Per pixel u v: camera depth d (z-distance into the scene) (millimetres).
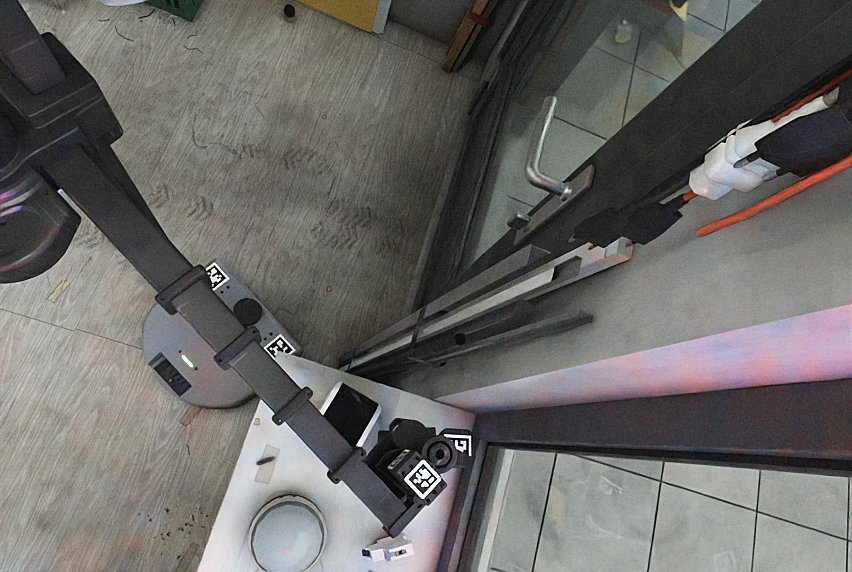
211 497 1422
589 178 622
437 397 967
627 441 543
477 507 925
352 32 1856
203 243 1565
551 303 609
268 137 1690
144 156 1576
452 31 1882
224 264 1417
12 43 469
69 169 557
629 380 497
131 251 555
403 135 1817
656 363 426
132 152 1569
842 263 268
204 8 1732
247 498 886
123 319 1463
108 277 1477
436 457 631
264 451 909
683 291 383
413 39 1916
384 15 1816
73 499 1340
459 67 1926
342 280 1649
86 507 1344
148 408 1430
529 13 1434
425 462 579
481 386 749
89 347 1426
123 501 1367
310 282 1622
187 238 1556
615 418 577
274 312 1574
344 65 1819
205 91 1670
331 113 1766
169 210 1560
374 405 865
